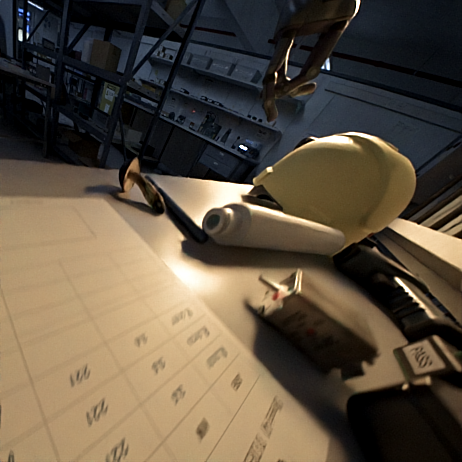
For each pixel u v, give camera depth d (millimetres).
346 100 2111
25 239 109
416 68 2831
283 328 123
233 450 67
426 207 648
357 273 266
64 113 2261
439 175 665
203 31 4834
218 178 3364
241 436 72
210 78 3052
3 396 58
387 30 2716
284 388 96
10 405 57
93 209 160
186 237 183
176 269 139
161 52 3324
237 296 141
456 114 1632
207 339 100
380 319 205
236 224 171
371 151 286
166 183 299
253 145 2671
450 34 2278
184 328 101
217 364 91
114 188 212
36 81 1966
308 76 333
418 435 67
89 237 130
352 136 308
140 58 3837
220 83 2972
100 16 1953
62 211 142
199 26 4866
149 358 82
